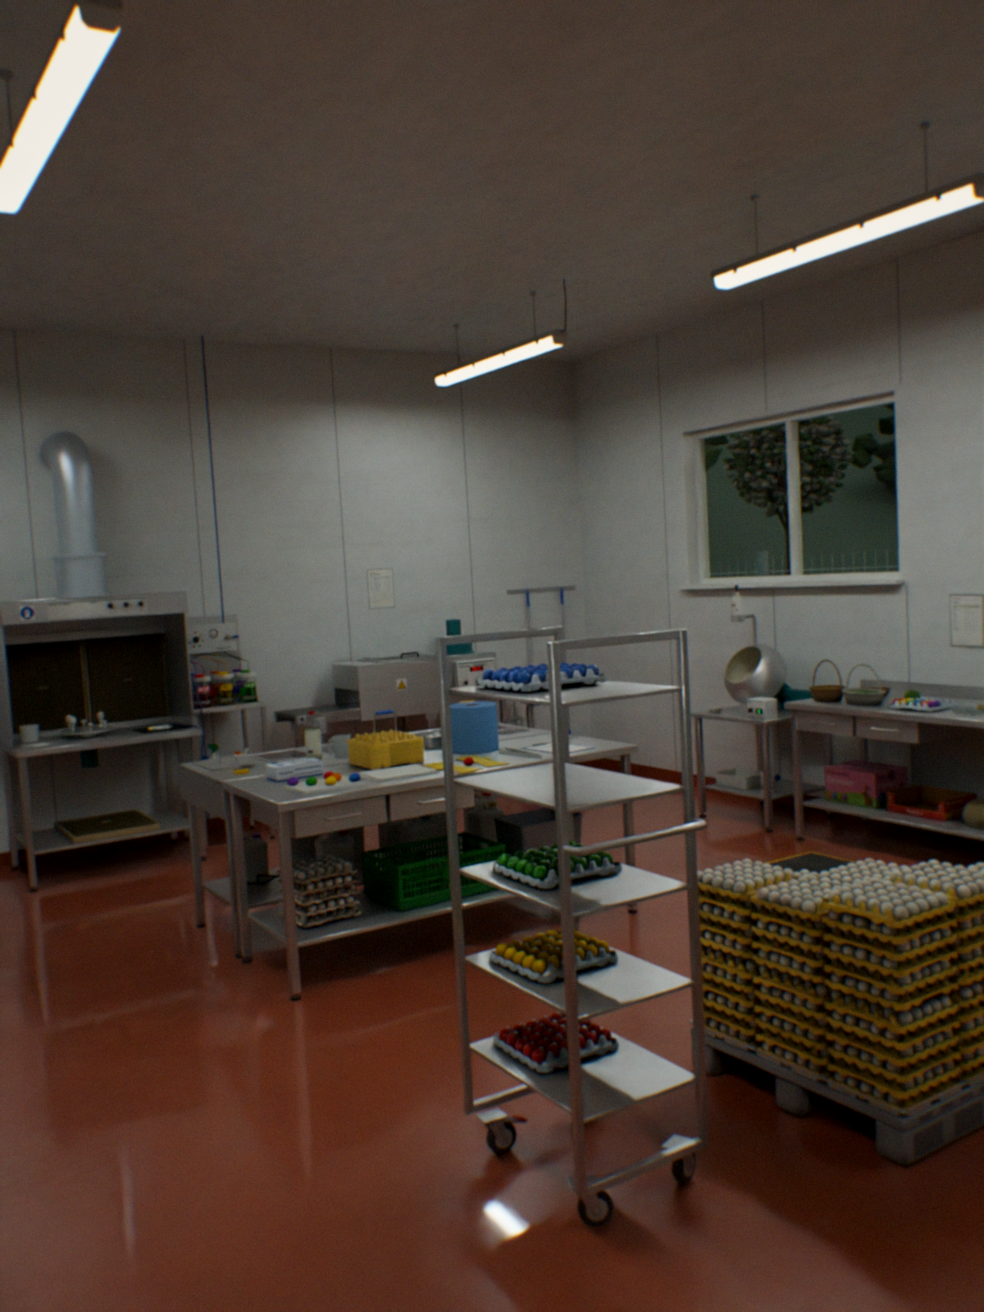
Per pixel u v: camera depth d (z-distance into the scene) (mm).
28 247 5853
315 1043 4480
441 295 7358
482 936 5676
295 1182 3452
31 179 3834
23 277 6397
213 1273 3018
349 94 4225
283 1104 3972
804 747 8081
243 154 4755
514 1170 3449
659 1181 3342
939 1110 3413
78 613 7168
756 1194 3245
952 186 4702
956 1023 3452
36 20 3552
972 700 6785
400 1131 3732
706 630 8842
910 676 7258
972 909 3511
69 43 2936
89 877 7304
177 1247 3147
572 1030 3007
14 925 6329
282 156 4802
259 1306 2869
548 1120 3749
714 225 6154
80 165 4774
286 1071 4239
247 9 3558
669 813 8198
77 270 6319
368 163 4940
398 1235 3144
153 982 5282
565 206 5684
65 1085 4227
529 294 7466
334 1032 4579
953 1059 3523
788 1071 3689
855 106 4614
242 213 5509
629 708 9750
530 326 8455
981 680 6825
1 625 6992
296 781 5136
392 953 5498
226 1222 3256
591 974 3331
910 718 6369
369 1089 4051
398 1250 3074
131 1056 4456
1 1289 3001
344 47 3849
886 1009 3387
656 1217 3160
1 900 6869
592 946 3405
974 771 6921
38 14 3516
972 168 5459
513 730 6608
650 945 5402
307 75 4046
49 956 5750
